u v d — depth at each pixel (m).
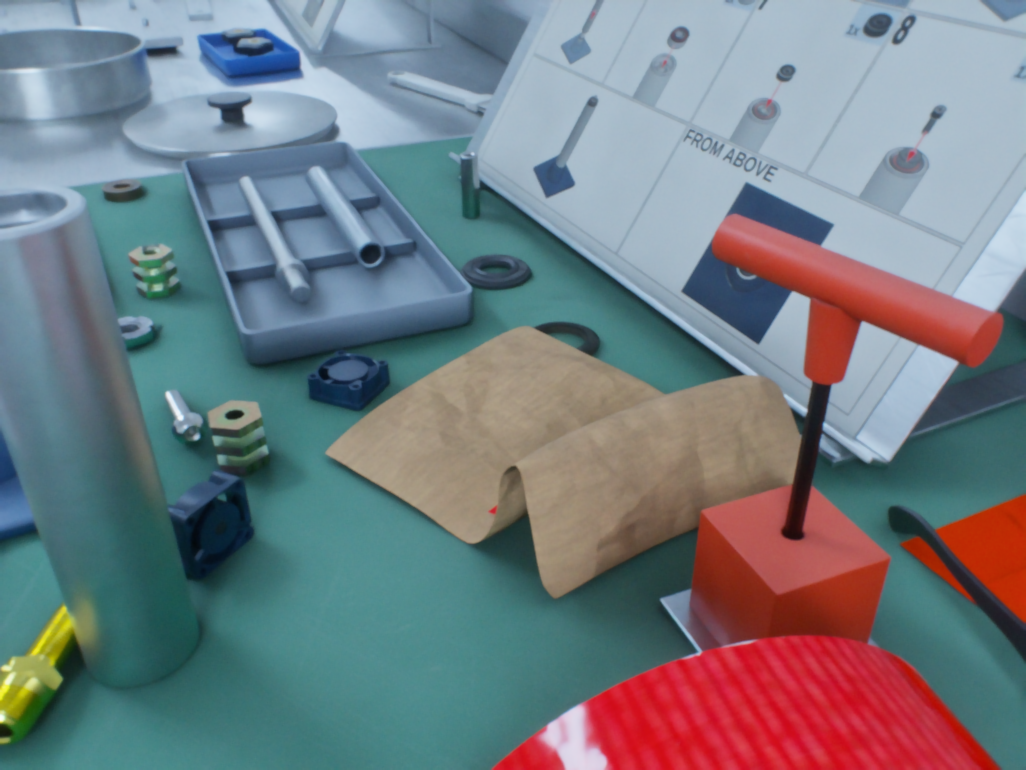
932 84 0.440
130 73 0.989
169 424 0.460
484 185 0.733
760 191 0.504
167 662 0.326
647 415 0.383
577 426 0.450
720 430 0.396
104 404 0.273
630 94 0.611
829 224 0.465
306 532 0.392
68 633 0.331
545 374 0.473
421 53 1.198
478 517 0.397
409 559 0.378
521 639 0.342
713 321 0.507
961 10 0.438
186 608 0.329
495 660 0.334
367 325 0.516
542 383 0.467
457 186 0.737
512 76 0.730
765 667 0.168
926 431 0.446
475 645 0.339
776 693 0.164
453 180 0.749
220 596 0.361
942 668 0.330
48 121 0.950
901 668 0.185
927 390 0.405
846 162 0.466
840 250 0.456
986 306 0.395
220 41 1.212
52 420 0.266
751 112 0.524
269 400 0.478
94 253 0.260
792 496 0.307
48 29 1.081
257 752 0.303
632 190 0.586
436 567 0.374
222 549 0.375
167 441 0.448
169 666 0.328
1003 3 0.423
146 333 0.522
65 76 0.936
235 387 0.488
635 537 0.372
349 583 0.366
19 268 0.242
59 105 0.945
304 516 0.401
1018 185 0.397
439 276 0.585
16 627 0.349
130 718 0.315
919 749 0.160
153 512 0.302
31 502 0.286
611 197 0.600
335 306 0.559
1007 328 0.537
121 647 0.314
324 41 1.155
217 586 0.366
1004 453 0.436
